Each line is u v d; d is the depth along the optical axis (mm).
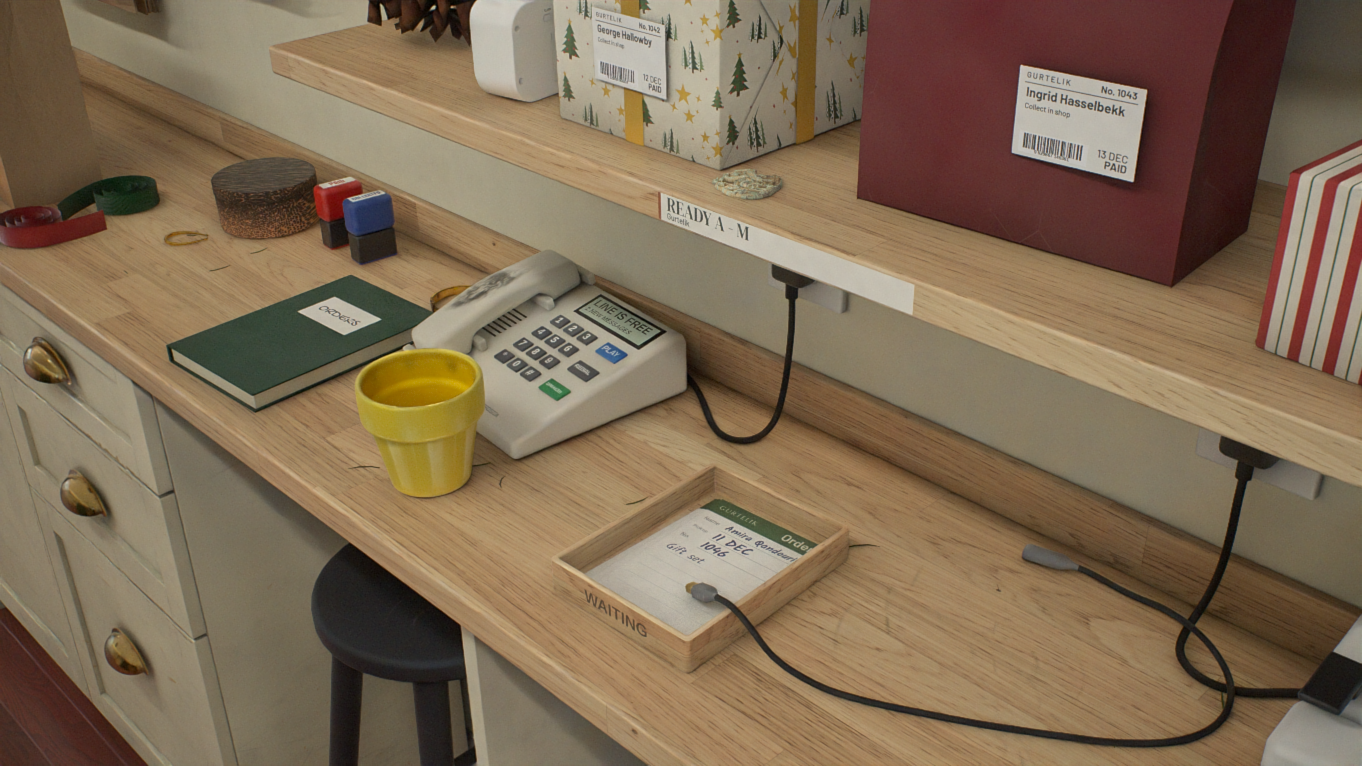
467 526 1105
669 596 1008
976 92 754
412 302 1422
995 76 744
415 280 1516
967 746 882
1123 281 735
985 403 1094
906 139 801
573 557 1029
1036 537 1079
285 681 1728
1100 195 731
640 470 1172
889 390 1165
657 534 1080
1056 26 709
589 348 1255
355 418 1257
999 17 732
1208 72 671
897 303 756
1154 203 715
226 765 1710
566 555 1022
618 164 904
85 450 1656
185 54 1915
